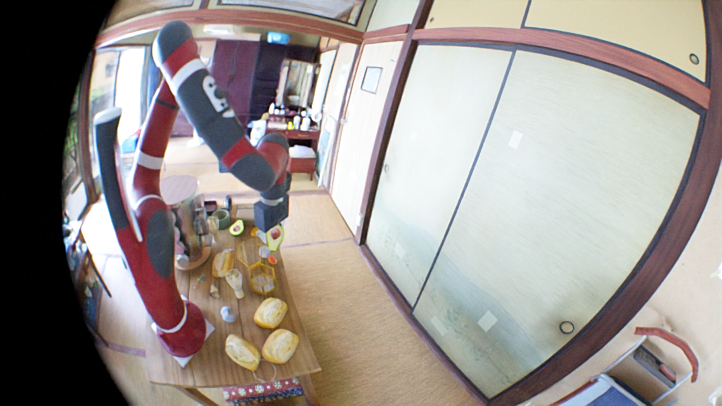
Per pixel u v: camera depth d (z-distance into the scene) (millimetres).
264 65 2878
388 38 1579
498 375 933
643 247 515
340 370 959
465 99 1122
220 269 534
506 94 906
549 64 739
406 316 1481
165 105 264
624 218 576
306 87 2689
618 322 533
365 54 1924
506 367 903
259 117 3284
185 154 2083
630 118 536
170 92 268
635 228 543
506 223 941
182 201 405
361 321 1326
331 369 944
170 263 250
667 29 326
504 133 931
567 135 725
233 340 366
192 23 789
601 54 556
